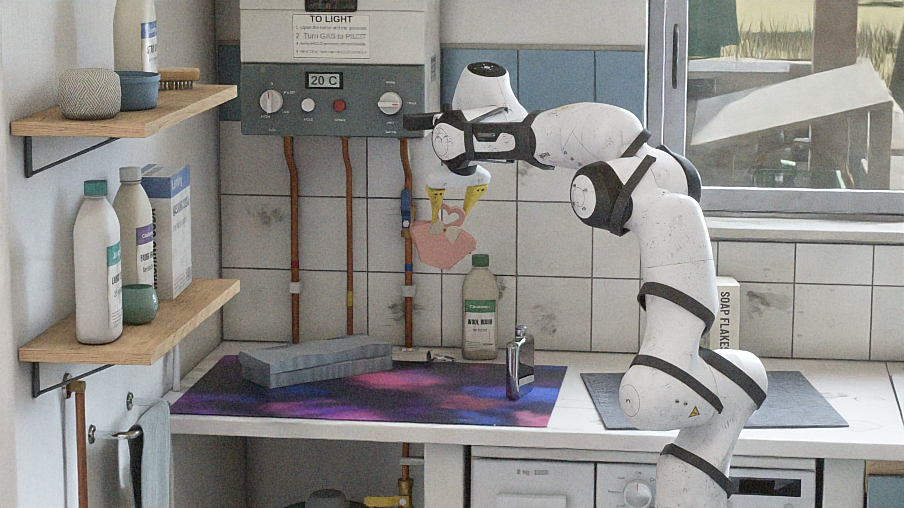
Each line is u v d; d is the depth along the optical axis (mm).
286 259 4263
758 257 4137
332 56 3956
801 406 3778
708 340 4015
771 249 4131
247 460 4357
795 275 4134
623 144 3324
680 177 3309
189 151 4022
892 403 3817
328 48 3954
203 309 3348
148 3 3290
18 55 3048
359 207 4224
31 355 3072
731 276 4102
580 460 3672
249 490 4368
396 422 3677
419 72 3934
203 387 3910
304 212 4241
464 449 3710
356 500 4341
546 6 4112
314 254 4254
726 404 3217
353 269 4249
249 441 4349
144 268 3313
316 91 3966
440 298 4236
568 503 3684
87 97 3014
